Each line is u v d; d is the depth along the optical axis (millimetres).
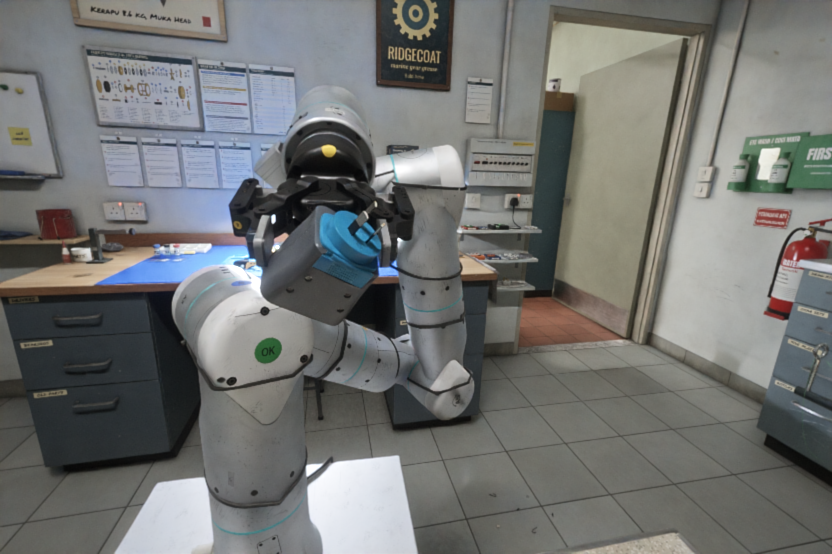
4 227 1860
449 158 521
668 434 1897
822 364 1565
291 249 253
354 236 245
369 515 647
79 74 1770
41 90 1744
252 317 401
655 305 2849
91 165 1868
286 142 382
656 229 2741
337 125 393
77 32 1731
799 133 1973
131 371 1459
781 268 1926
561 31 3879
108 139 1847
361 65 2007
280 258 256
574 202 3553
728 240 2329
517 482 1567
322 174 344
